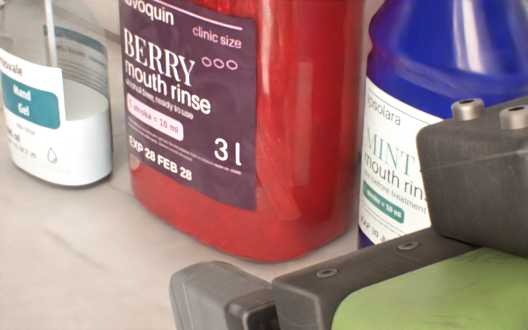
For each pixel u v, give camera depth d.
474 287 0.193
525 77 0.629
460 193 0.215
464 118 0.222
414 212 0.688
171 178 0.780
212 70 0.713
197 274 0.262
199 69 0.720
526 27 0.635
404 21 0.655
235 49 0.696
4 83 0.845
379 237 0.722
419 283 0.201
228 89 0.711
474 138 0.208
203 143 0.743
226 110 0.719
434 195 0.224
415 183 0.680
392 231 0.709
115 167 0.883
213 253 0.782
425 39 0.643
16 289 0.745
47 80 0.810
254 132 0.717
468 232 0.216
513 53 0.627
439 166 0.219
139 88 0.773
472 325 0.183
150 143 0.784
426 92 0.653
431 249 0.221
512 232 0.203
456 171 0.214
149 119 0.776
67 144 0.831
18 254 0.780
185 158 0.761
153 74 0.755
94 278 0.756
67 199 0.842
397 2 0.662
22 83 0.825
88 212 0.826
